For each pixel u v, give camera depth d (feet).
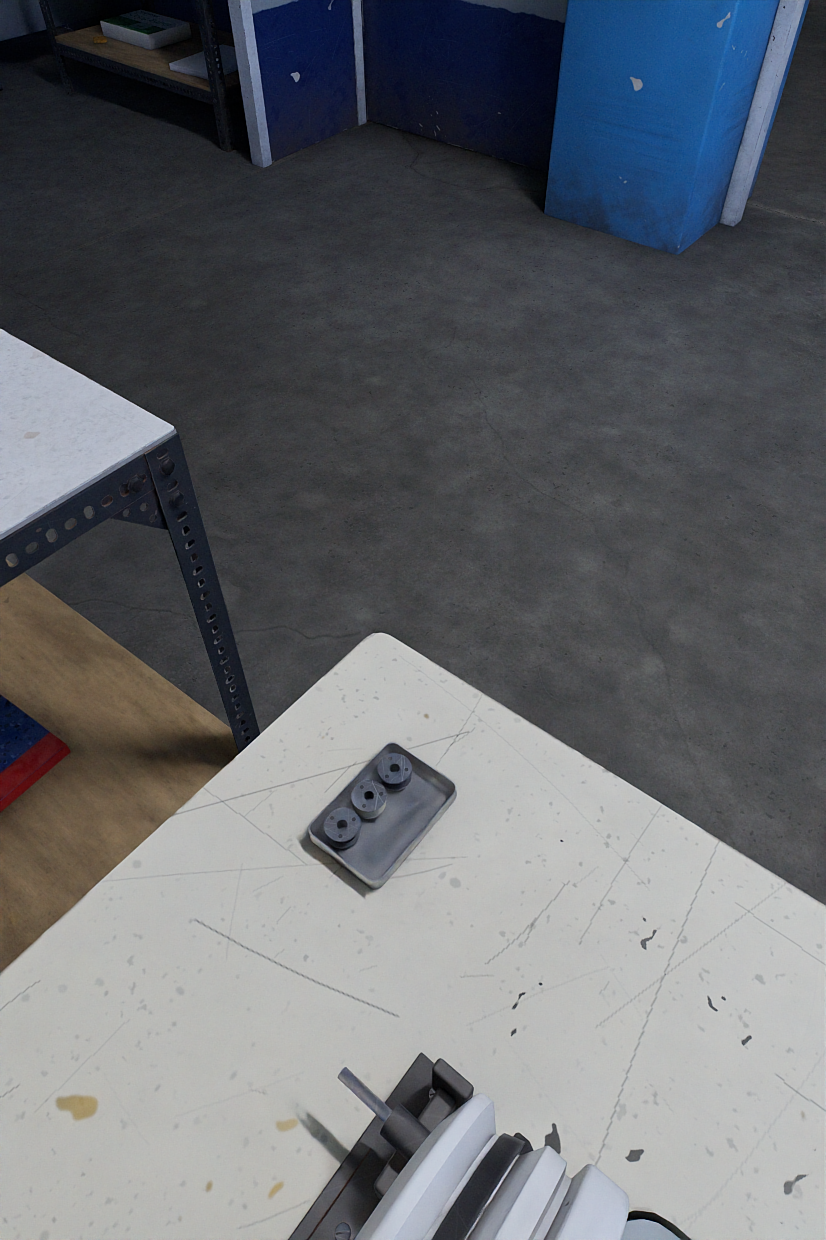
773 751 4.592
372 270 8.338
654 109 7.812
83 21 13.404
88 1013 1.378
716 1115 1.276
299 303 7.910
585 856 1.551
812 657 5.028
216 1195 1.214
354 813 1.565
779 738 4.648
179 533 2.664
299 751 1.706
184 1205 1.207
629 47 7.642
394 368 7.163
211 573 2.885
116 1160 1.244
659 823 1.595
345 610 5.306
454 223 9.029
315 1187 1.219
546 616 5.260
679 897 1.499
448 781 1.620
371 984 1.403
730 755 4.576
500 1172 0.689
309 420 6.670
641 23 7.469
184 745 3.795
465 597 5.374
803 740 4.639
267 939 1.453
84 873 3.395
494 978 1.408
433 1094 1.278
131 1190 1.220
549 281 8.161
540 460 6.310
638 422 6.619
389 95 10.621
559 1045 1.340
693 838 1.574
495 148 10.117
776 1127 1.266
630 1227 1.187
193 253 8.594
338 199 9.453
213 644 3.089
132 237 8.835
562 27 8.823
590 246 8.643
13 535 2.185
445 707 1.777
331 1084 1.305
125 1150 1.252
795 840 4.244
